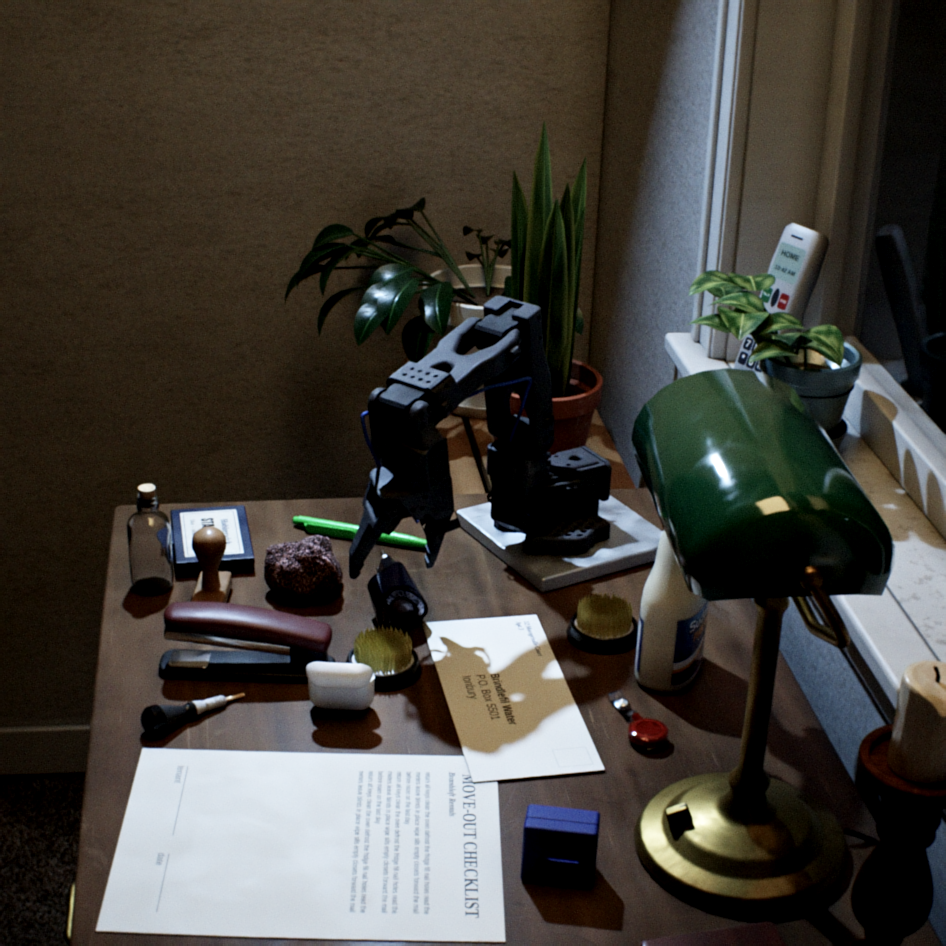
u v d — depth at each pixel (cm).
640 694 138.7
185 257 216.6
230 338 222.6
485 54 210.6
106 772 125.6
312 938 109.8
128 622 145.6
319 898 113.5
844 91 150.9
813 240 154.1
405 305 185.9
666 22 183.9
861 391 150.3
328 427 230.7
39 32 200.4
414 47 208.8
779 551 96.0
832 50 153.4
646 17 192.7
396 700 136.5
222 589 148.2
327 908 112.6
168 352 222.1
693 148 175.5
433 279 195.0
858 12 147.5
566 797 125.5
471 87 212.3
